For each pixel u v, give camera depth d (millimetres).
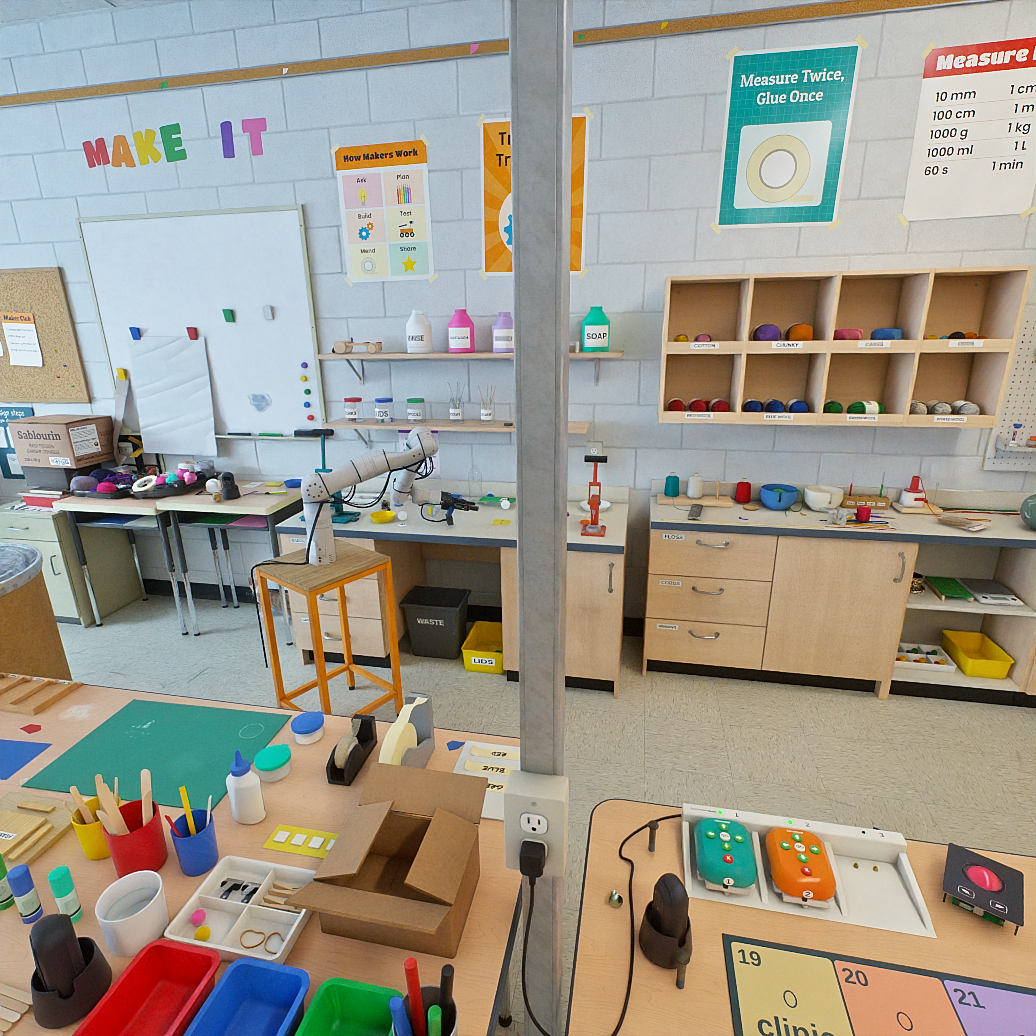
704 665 2722
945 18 2126
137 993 759
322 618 2746
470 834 895
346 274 2840
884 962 919
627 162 2461
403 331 2866
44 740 1268
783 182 2370
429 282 2771
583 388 2775
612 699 2582
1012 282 2180
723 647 2602
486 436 2941
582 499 2899
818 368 2398
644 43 2327
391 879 932
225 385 3131
